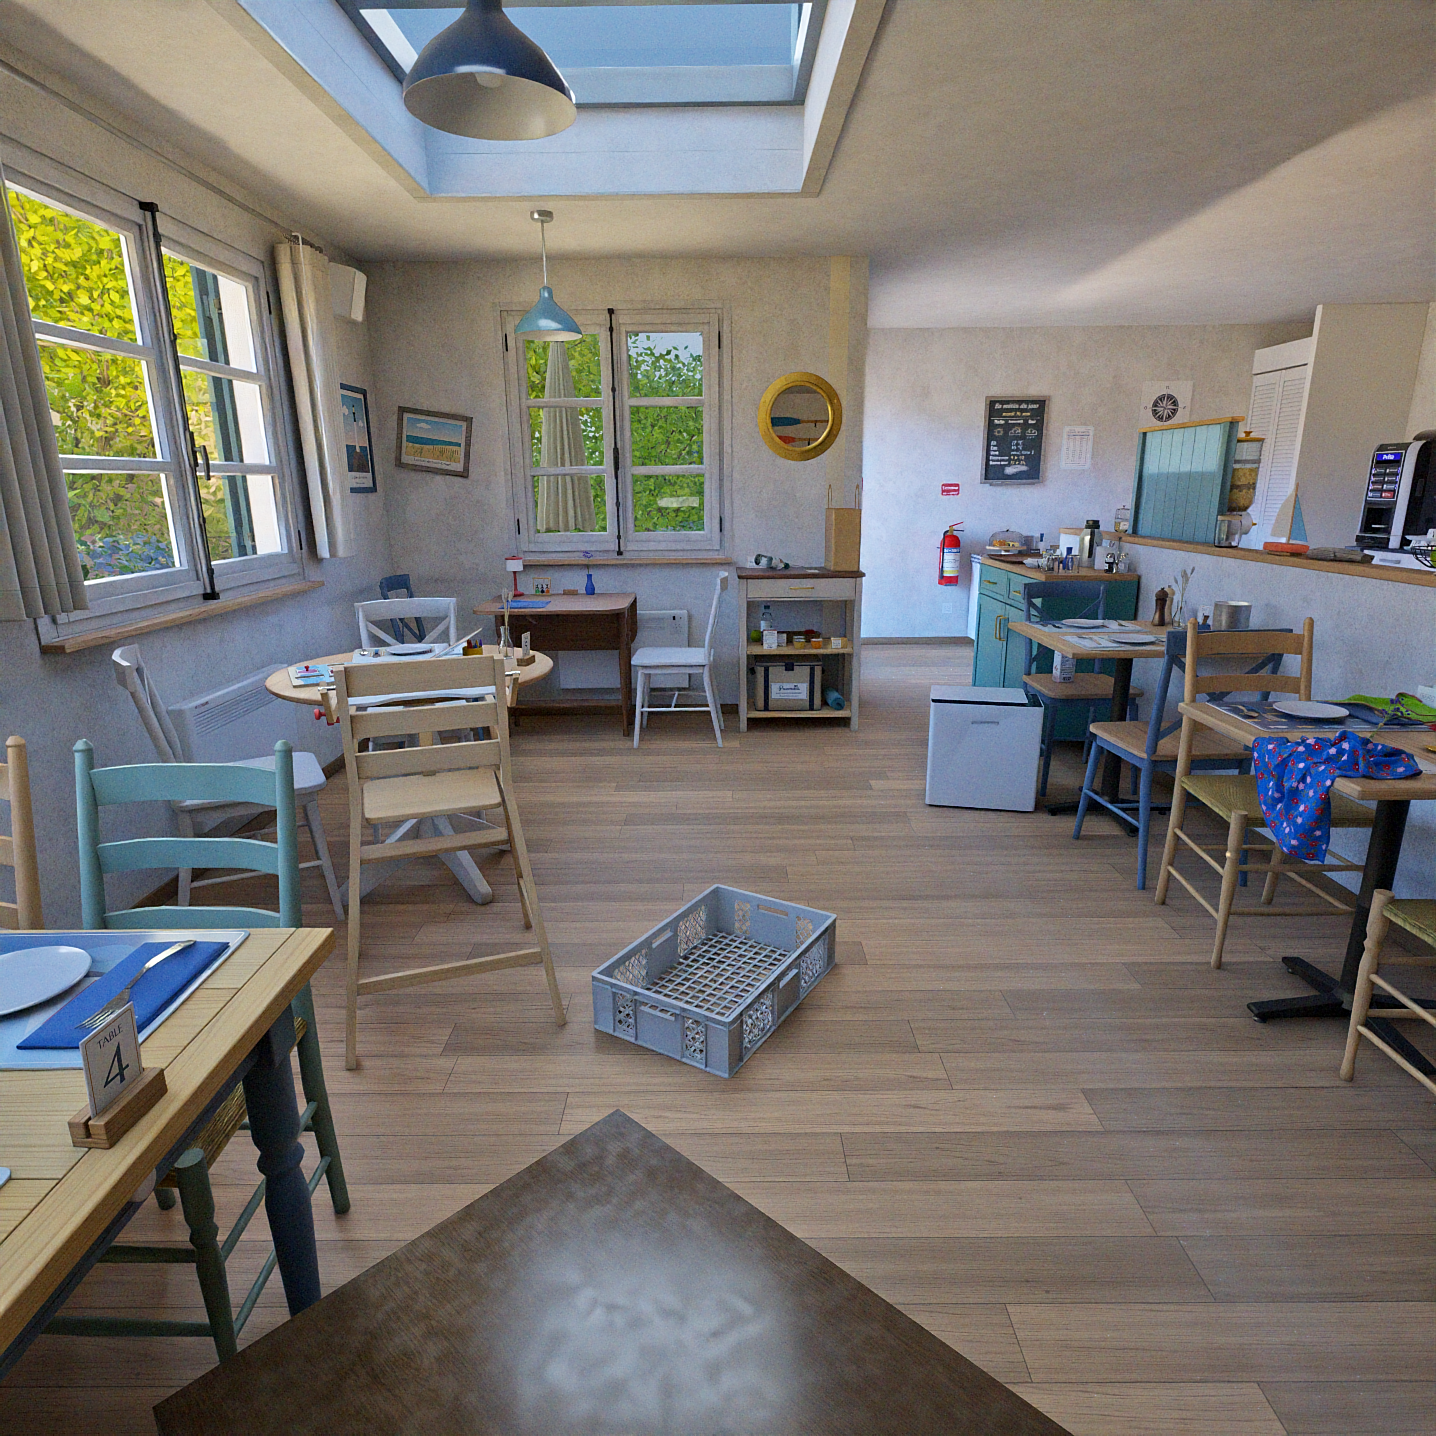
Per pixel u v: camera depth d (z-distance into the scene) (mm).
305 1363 921
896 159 3244
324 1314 976
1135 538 4202
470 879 2918
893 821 3576
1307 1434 1270
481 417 4837
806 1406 873
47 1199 746
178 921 1521
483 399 4812
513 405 4809
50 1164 784
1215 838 3373
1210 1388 1335
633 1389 891
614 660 5109
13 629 2326
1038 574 4224
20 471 2167
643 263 4631
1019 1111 1926
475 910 2864
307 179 3388
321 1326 962
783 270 4638
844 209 3832
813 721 5083
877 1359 919
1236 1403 1313
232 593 3383
